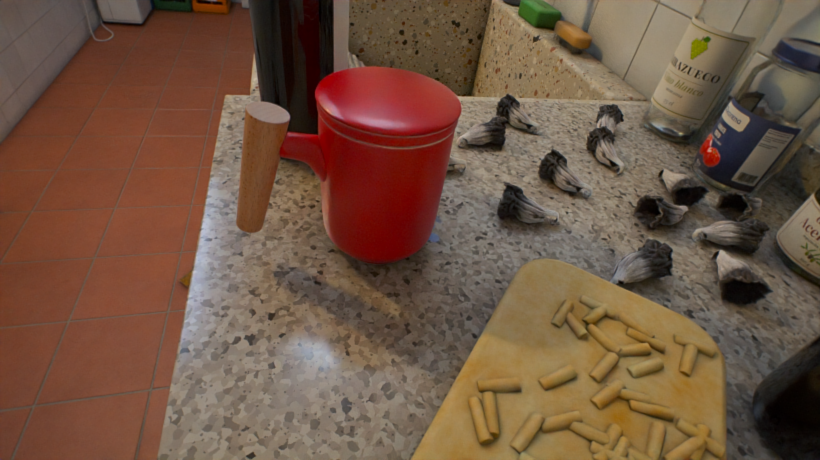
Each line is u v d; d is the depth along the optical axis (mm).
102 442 1010
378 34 1047
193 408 225
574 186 429
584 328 263
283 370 248
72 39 2365
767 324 330
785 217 447
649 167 485
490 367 234
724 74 479
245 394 235
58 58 2212
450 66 1146
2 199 1523
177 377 236
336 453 219
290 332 267
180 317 1279
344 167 253
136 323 1245
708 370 252
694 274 361
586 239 375
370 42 1055
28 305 1239
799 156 479
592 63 783
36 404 1050
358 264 316
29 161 1689
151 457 1001
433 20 1055
